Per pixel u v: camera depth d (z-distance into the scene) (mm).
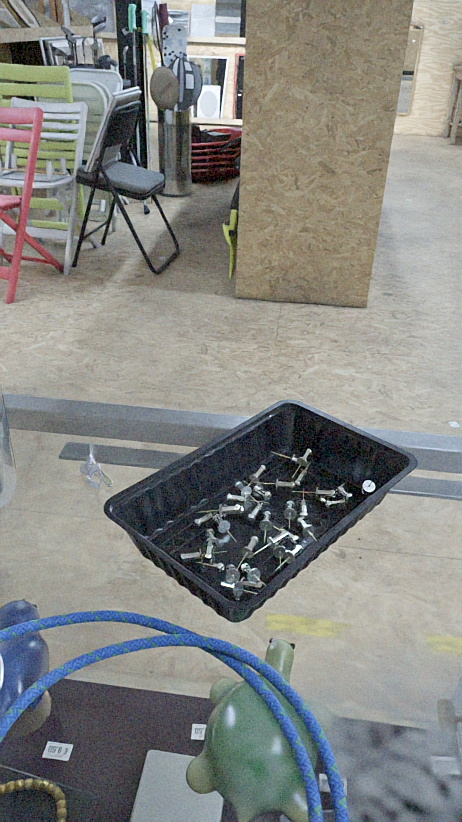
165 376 2449
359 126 2677
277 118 2701
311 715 281
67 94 3328
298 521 390
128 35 4353
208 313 2980
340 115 2664
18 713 281
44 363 2510
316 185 2821
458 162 6394
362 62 2556
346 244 2938
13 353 2575
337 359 2615
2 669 296
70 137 3312
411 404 2325
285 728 276
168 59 4534
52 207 3694
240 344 2708
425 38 7297
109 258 3603
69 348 2628
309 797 252
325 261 2992
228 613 320
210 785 422
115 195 3179
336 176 2791
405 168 6061
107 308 2995
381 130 2674
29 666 436
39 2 5763
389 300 3186
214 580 354
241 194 2883
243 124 2731
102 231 4041
